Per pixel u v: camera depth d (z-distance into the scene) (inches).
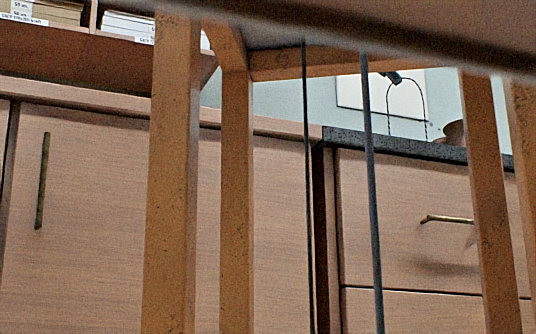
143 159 47.28
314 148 53.72
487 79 34.20
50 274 42.80
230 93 36.08
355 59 35.71
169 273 22.25
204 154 48.98
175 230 22.69
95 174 45.79
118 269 44.36
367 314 49.50
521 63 5.28
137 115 48.12
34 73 70.31
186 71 24.55
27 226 43.22
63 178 44.96
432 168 55.55
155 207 23.05
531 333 53.91
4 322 41.02
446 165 56.14
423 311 51.17
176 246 22.50
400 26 4.91
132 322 43.63
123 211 45.67
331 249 50.94
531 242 21.05
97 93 47.10
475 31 4.98
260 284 47.40
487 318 30.99
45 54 66.92
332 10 4.73
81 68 69.47
